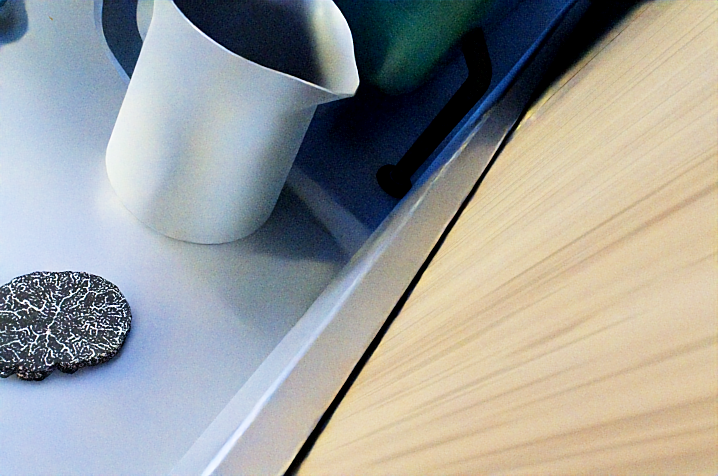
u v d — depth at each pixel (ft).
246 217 0.696
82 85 0.762
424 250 0.495
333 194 0.906
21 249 0.592
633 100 0.333
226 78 0.491
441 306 0.343
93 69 0.789
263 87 0.499
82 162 0.693
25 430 0.502
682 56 0.317
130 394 0.567
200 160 0.580
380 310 0.427
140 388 0.576
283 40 0.676
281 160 0.634
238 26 0.675
